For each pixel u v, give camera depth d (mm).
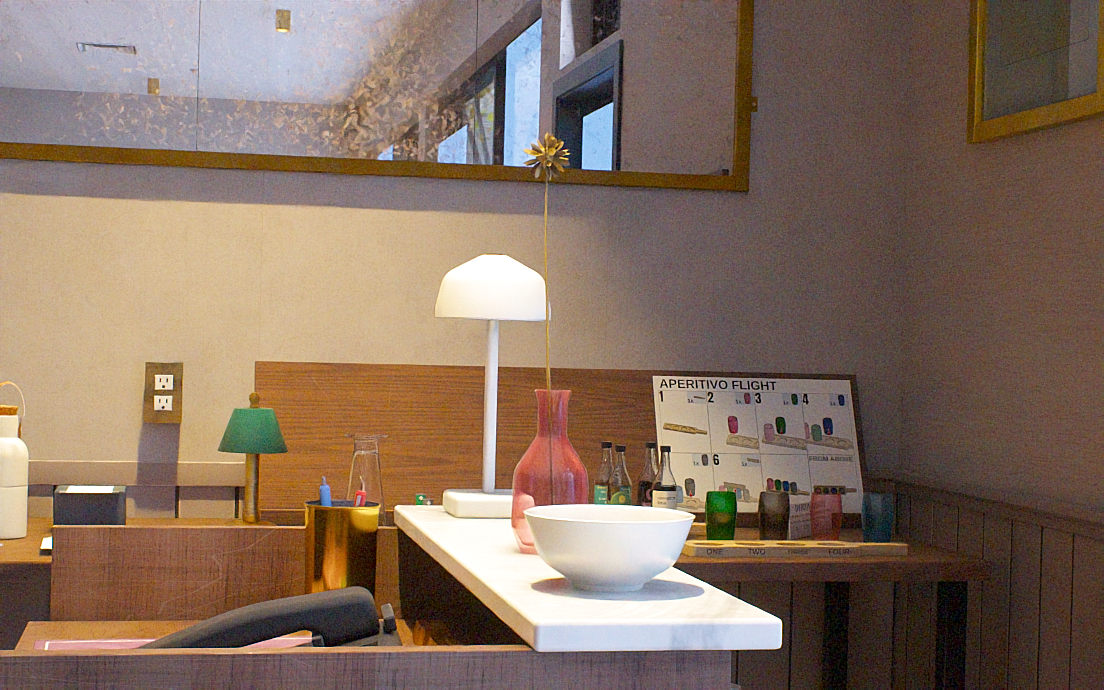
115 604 1711
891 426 3705
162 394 3354
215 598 1731
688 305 3610
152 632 1651
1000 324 3268
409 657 1084
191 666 1057
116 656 1048
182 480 3400
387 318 3484
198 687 1058
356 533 1669
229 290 3420
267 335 3436
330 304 3460
